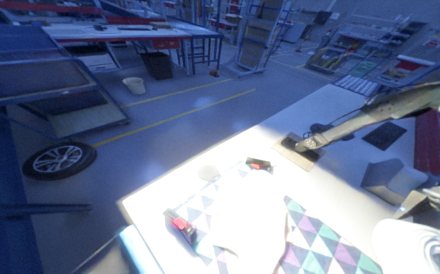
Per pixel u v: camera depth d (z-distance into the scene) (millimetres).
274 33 2773
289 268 351
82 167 1204
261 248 350
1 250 523
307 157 605
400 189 480
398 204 516
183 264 333
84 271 393
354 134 800
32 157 1172
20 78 864
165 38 2016
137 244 351
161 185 460
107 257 383
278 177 536
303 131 762
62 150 1279
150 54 2419
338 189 530
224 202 440
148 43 2034
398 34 6293
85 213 1018
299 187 516
